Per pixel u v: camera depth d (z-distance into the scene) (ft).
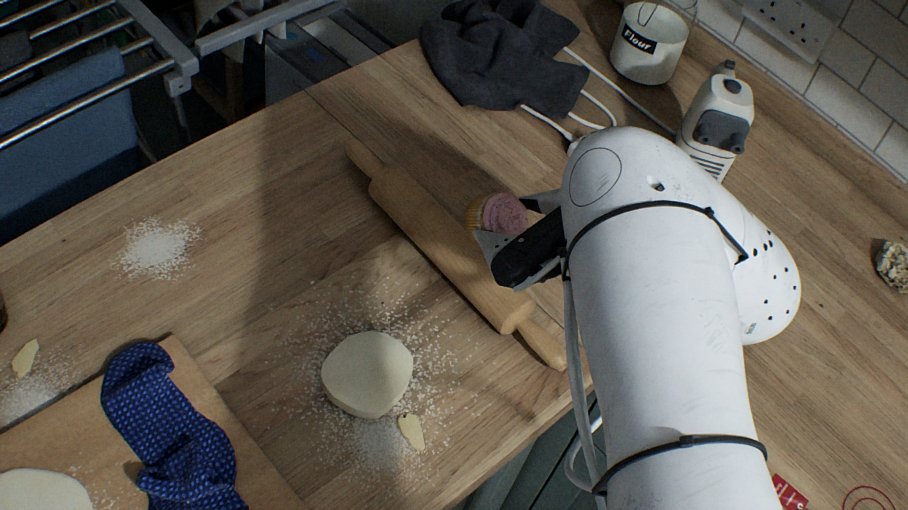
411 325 3.293
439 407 3.093
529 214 3.730
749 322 1.998
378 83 4.117
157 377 2.814
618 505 1.435
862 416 3.319
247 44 8.062
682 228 1.649
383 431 3.002
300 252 3.429
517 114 4.119
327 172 3.713
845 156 4.176
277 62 6.284
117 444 2.752
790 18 3.953
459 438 3.028
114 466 2.702
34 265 3.194
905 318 3.695
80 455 2.702
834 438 3.234
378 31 6.403
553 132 4.078
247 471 2.776
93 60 3.800
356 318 3.276
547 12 4.357
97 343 3.033
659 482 1.384
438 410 3.085
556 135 4.068
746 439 1.418
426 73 4.212
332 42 6.256
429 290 3.406
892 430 3.294
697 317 1.545
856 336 3.581
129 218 3.407
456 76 4.174
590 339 1.657
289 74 6.245
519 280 2.572
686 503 1.334
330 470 2.880
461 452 2.995
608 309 1.617
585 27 4.664
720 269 1.637
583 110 4.213
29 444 2.688
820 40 3.883
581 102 4.249
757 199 4.017
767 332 2.048
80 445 2.724
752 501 1.332
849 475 3.134
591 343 1.652
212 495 2.669
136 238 3.351
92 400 2.835
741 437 1.415
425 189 3.732
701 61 4.609
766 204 4.006
